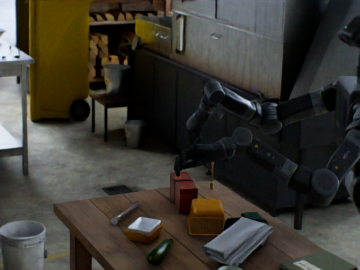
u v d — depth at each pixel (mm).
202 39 6367
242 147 2658
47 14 7662
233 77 5980
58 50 7776
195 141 3244
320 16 5436
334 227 5477
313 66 5210
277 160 2643
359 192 2974
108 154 6922
